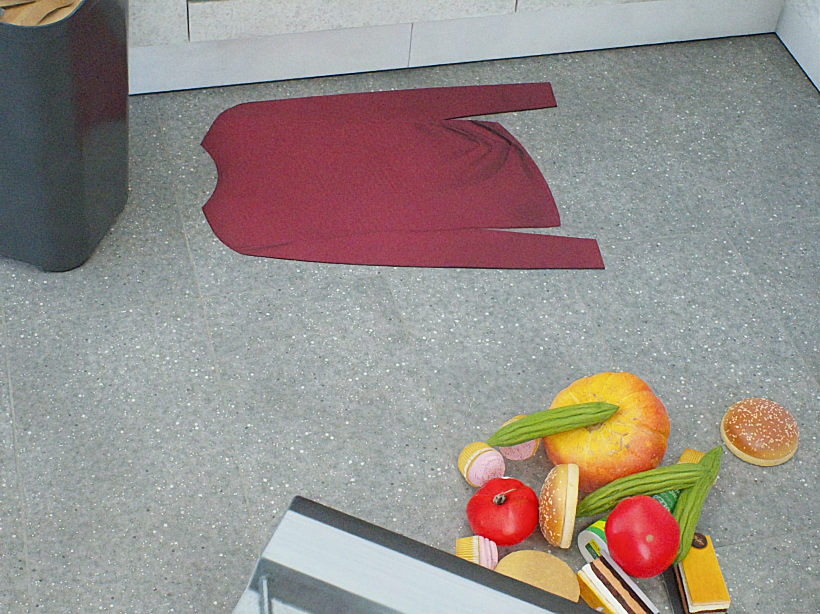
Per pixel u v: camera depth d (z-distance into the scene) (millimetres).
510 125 2587
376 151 2499
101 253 2272
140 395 2071
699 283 2331
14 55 1895
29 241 2181
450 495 1987
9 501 1923
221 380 2103
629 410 1949
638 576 1840
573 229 2400
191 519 1925
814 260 2393
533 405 2116
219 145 2477
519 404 2116
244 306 2214
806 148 2607
